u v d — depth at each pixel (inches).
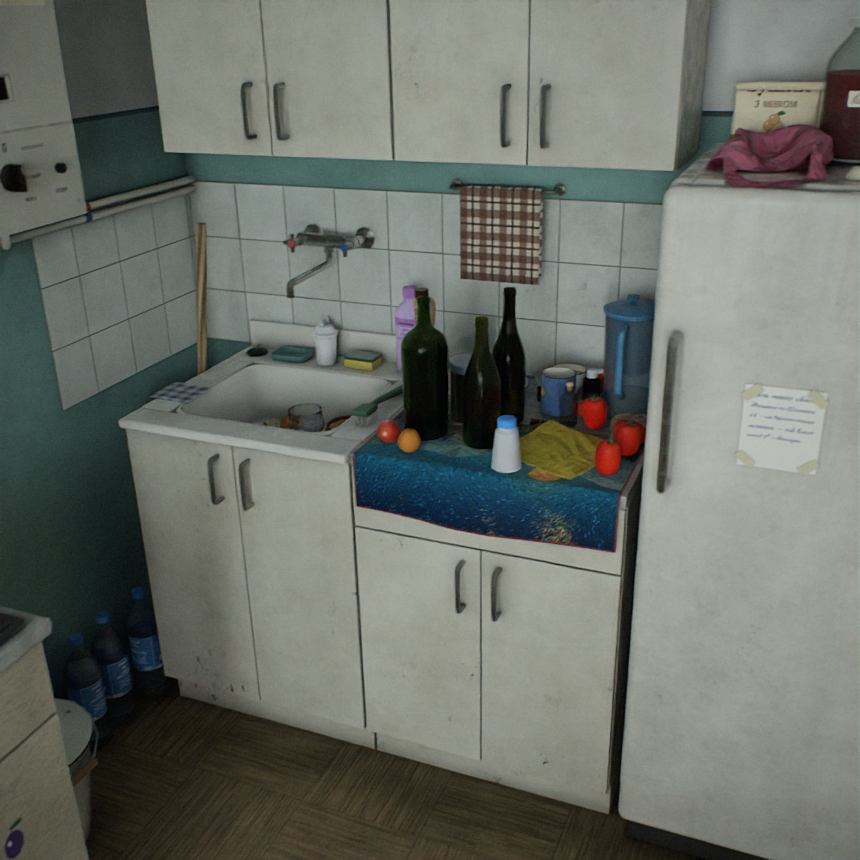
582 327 94.16
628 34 71.80
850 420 63.41
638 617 75.32
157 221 101.29
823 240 59.92
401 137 81.59
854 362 61.94
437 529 81.86
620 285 91.15
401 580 85.44
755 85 74.38
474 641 84.87
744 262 62.22
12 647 58.15
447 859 84.69
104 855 85.92
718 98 82.00
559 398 86.81
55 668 96.36
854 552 66.65
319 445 83.81
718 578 71.36
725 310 63.83
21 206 72.51
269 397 104.64
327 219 100.39
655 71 72.05
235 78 85.43
